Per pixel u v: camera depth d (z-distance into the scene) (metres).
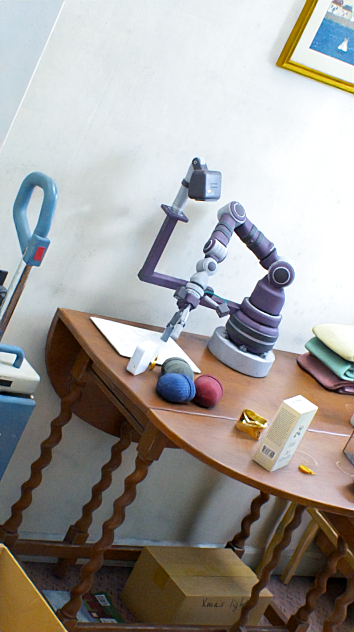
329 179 3.796
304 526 4.494
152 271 3.526
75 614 3.452
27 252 3.137
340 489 3.273
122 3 3.193
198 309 3.786
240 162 3.606
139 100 3.350
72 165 3.344
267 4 3.403
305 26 3.472
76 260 3.491
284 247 3.836
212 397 3.316
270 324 3.649
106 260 3.540
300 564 4.555
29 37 2.700
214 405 3.375
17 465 3.730
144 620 3.869
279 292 3.640
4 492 3.754
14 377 3.195
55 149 3.296
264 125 3.586
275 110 3.580
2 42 2.676
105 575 4.029
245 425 3.288
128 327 3.555
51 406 3.688
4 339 3.498
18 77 2.731
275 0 3.409
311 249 3.893
